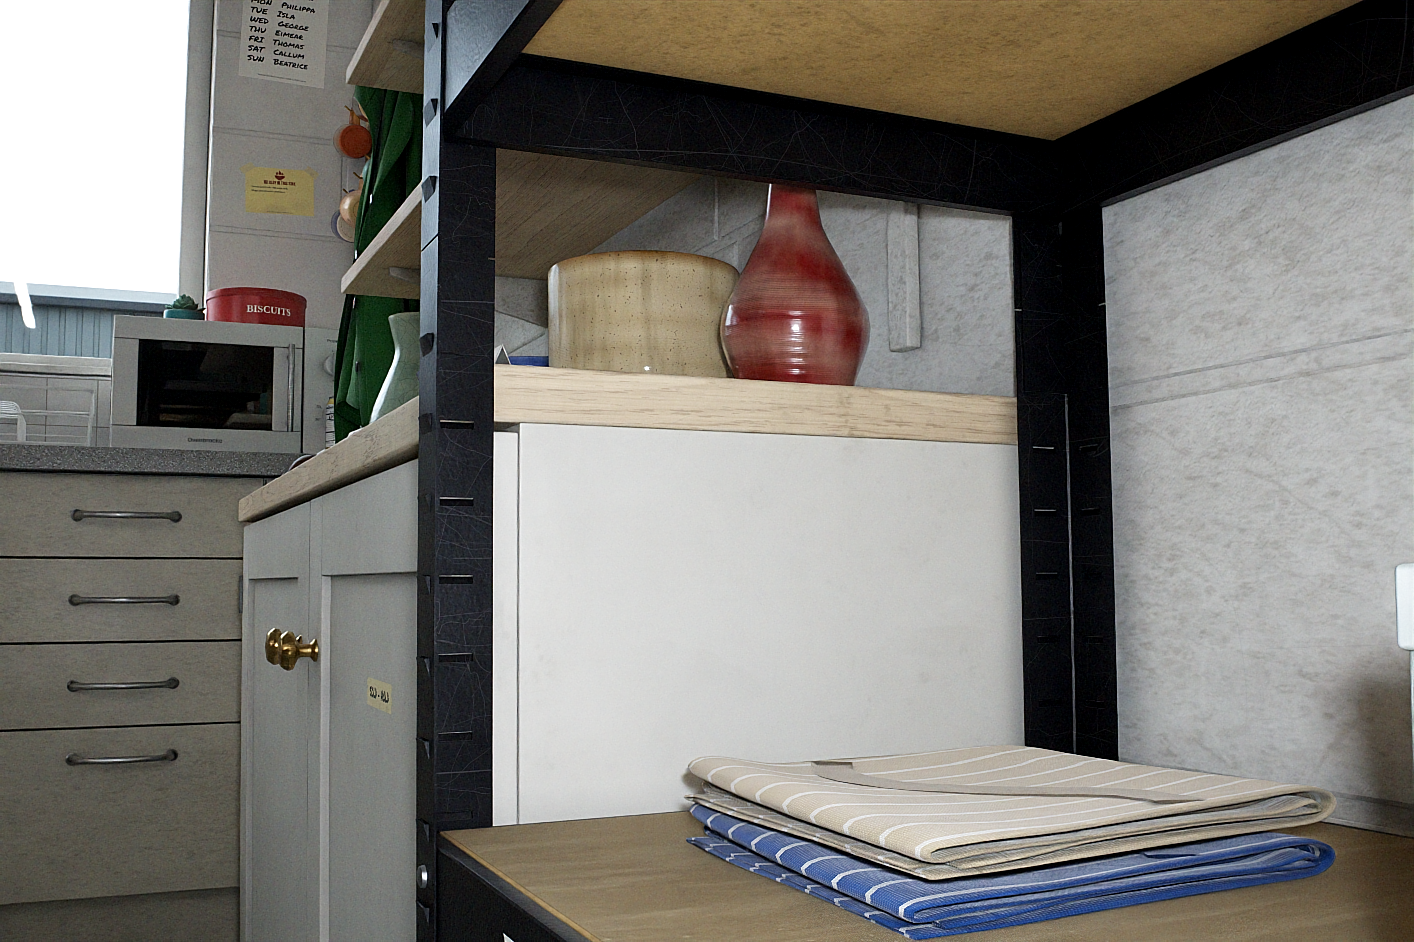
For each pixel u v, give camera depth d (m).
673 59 0.678
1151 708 0.769
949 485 0.793
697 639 0.717
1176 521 0.755
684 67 0.689
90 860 2.206
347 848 1.053
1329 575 0.658
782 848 0.516
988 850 0.441
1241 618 0.709
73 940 2.243
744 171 0.736
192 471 2.285
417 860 0.632
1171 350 0.762
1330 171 0.663
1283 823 0.507
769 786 0.532
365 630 1.002
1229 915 0.458
